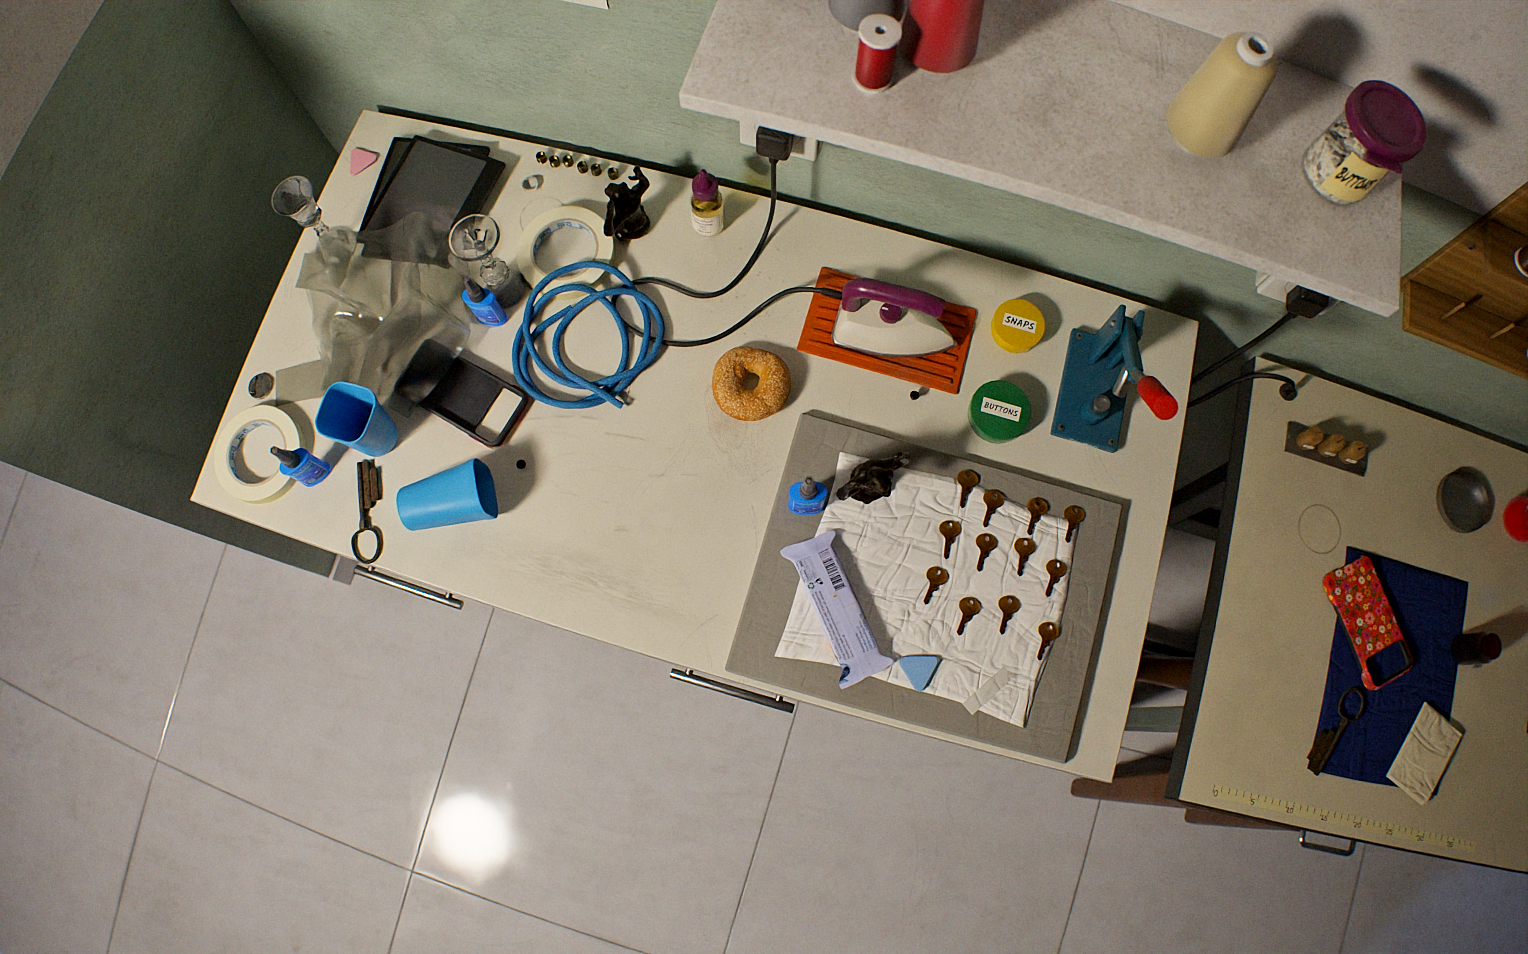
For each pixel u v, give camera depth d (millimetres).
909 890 1689
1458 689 1031
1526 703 1024
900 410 1078
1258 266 657
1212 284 1054
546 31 960
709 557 1038
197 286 1148
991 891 1687
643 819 1723
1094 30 695
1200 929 1660
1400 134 582
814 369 1090
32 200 826
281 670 1786
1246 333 1131
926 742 1757
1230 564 1074
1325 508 1090
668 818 1724
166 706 1764
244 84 1109
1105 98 678
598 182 1151
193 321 1161
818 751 1754
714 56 685
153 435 1138
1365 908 1658
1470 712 1024
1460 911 1646
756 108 674
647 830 1718
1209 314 1120
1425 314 875
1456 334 870
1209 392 1323
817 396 1082
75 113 846
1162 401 798
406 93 1157
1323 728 1021
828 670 996
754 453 1066
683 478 1059
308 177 1325
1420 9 584
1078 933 1664
